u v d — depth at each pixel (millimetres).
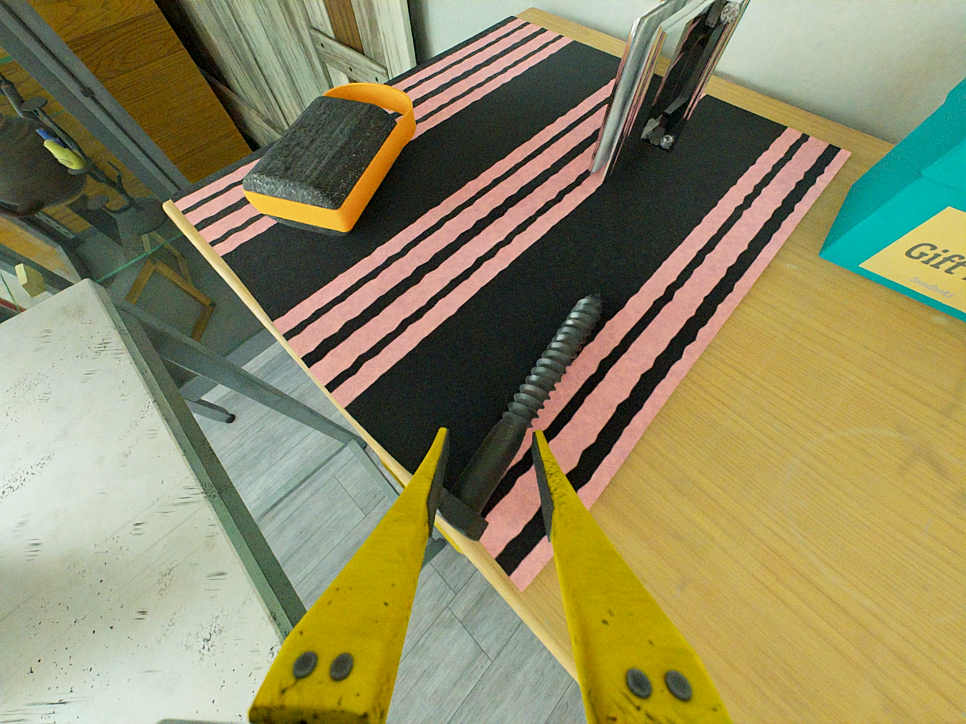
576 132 277
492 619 829
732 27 193
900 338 193
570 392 179
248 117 1320
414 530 98
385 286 212
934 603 140
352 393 181
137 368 271
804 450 167
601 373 183
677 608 141
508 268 216
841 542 150
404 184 253
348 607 75
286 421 1057
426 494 114
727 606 141
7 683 186
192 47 1310
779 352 191
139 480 232
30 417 253
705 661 133
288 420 1058
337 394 181
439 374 185
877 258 201
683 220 232
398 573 84
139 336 316
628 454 164
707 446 169
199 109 1180
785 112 288
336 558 892
